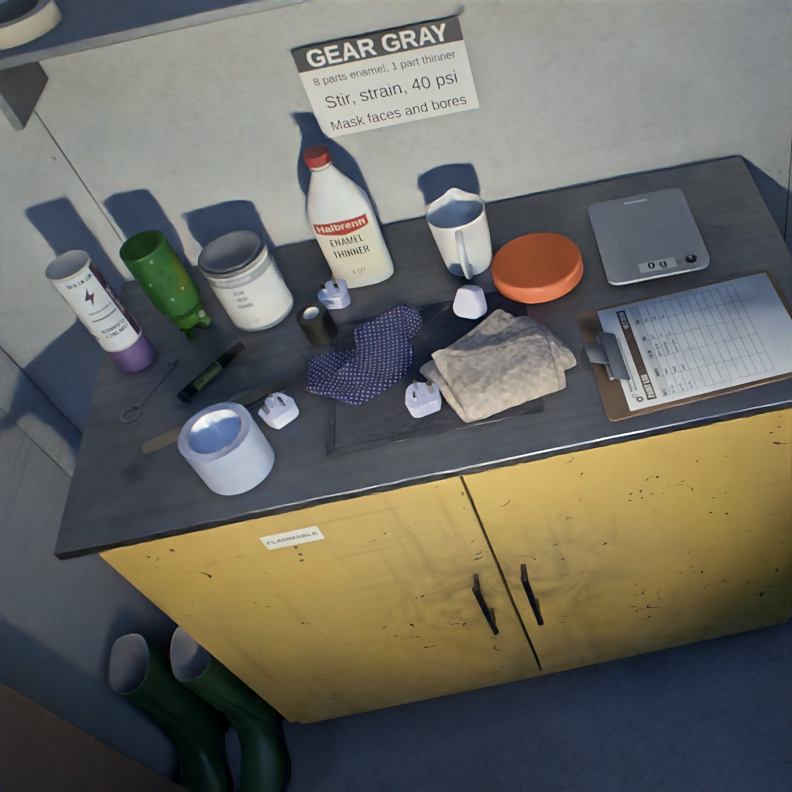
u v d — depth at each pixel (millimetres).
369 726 1899
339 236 1317
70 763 1168
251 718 1789
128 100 1246
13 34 1012
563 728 1857
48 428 1655
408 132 1382
